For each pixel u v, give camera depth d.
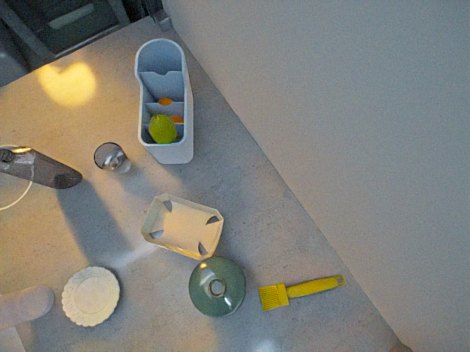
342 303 0.591
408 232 0.340
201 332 0.570
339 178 0.416
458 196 0.245
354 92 0.286
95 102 0.699
